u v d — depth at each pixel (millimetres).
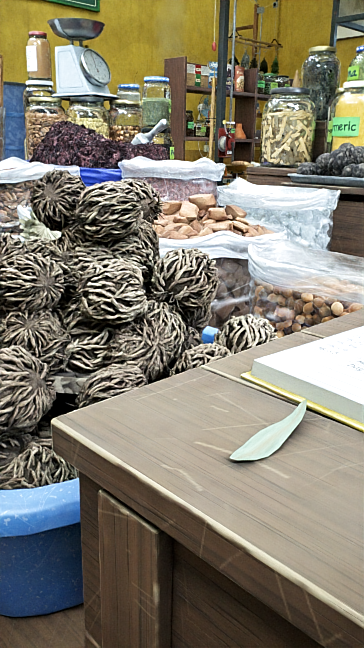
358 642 154
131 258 573
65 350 536
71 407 617
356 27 4765
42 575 425
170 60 3456
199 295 557
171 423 257
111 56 6256
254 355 343
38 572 423
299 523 190
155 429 252
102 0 6024
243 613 204
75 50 1973
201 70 3511
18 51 5520
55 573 429
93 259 564
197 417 263
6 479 426
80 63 1953
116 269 509
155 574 224
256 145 7648
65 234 590
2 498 374
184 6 6797
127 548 235
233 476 217
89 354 541
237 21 7458
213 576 212
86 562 286
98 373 467
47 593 435
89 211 544
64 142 1664
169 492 206
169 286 554
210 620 219
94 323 541
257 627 200
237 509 197
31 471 431
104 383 449
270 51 8035
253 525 189
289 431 246
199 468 222
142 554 227
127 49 6379
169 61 3464
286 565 171
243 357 340
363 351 320
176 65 3428
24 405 441
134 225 553
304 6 7692
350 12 4725
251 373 308
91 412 266
